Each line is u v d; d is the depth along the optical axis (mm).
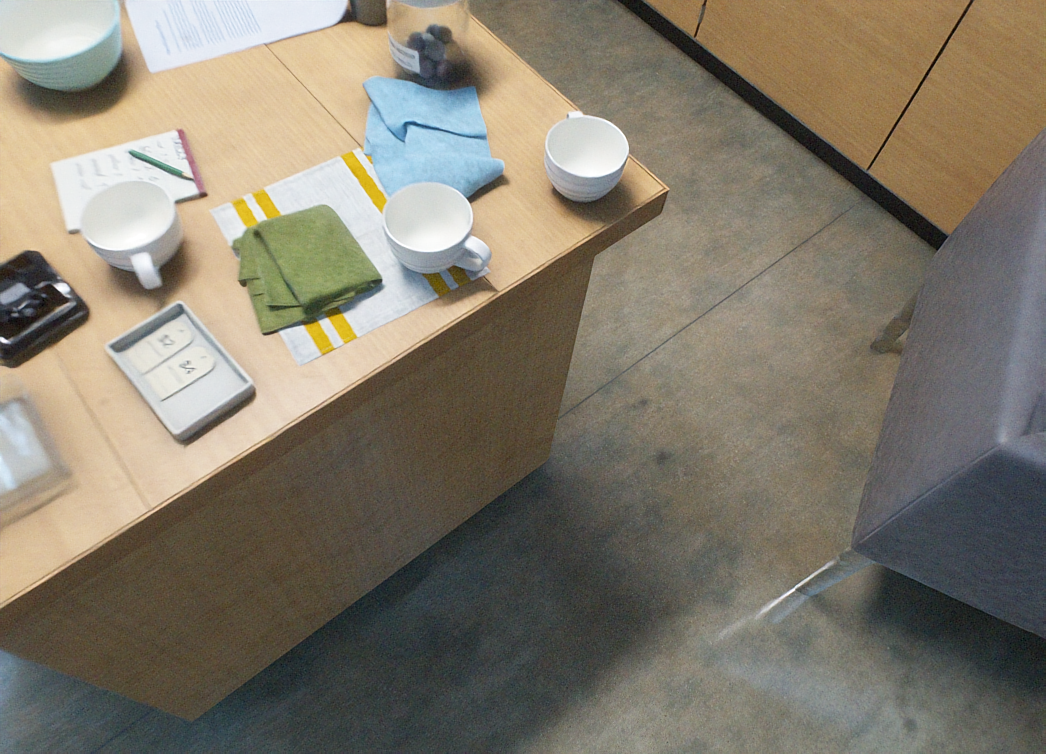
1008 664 1567
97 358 787
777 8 1993
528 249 880
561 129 898
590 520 1673
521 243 883
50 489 719
